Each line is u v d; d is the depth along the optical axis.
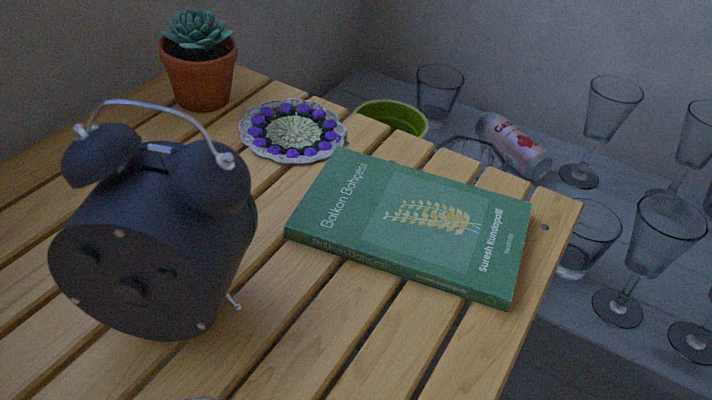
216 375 0.456
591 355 0.849
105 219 0.379
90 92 0.729
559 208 0.636
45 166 0.610
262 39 0.999
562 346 0.867
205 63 0.649
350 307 0.515
